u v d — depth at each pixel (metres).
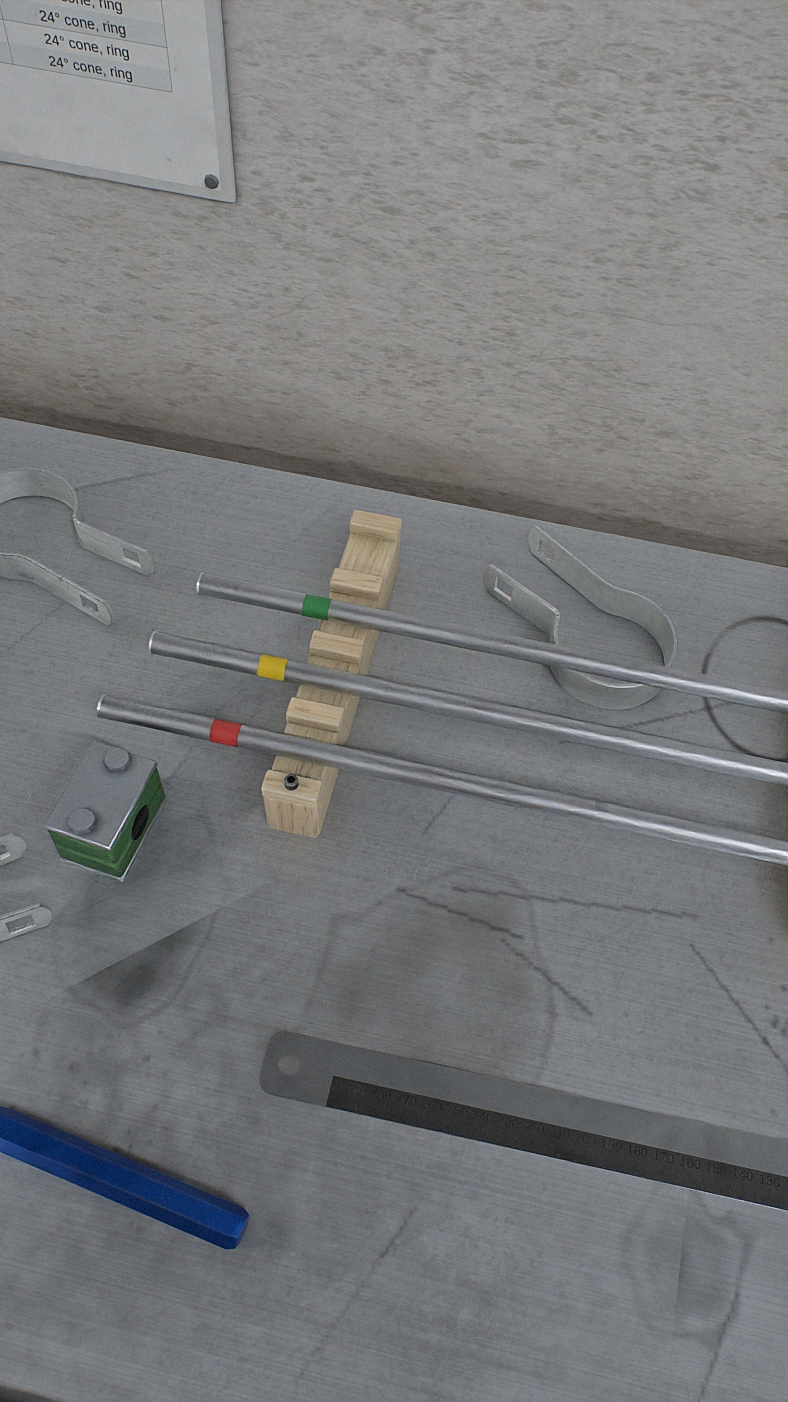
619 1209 0.437
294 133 0.502
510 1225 0.433
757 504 0.616
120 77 0.495
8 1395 0.399
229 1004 0.474
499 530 0.614
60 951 0.484
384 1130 0.449
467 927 0.495
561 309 0.544
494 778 0.491
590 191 0.493
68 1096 0.453
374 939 0.491
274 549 0.603
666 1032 0.473
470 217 0.516
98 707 0.502
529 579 0.597
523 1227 0.432
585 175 0.488
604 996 0.481
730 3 0.422
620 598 0.574
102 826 0.478
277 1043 0.465
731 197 0.481
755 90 0.444
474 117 0.478
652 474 0.616
